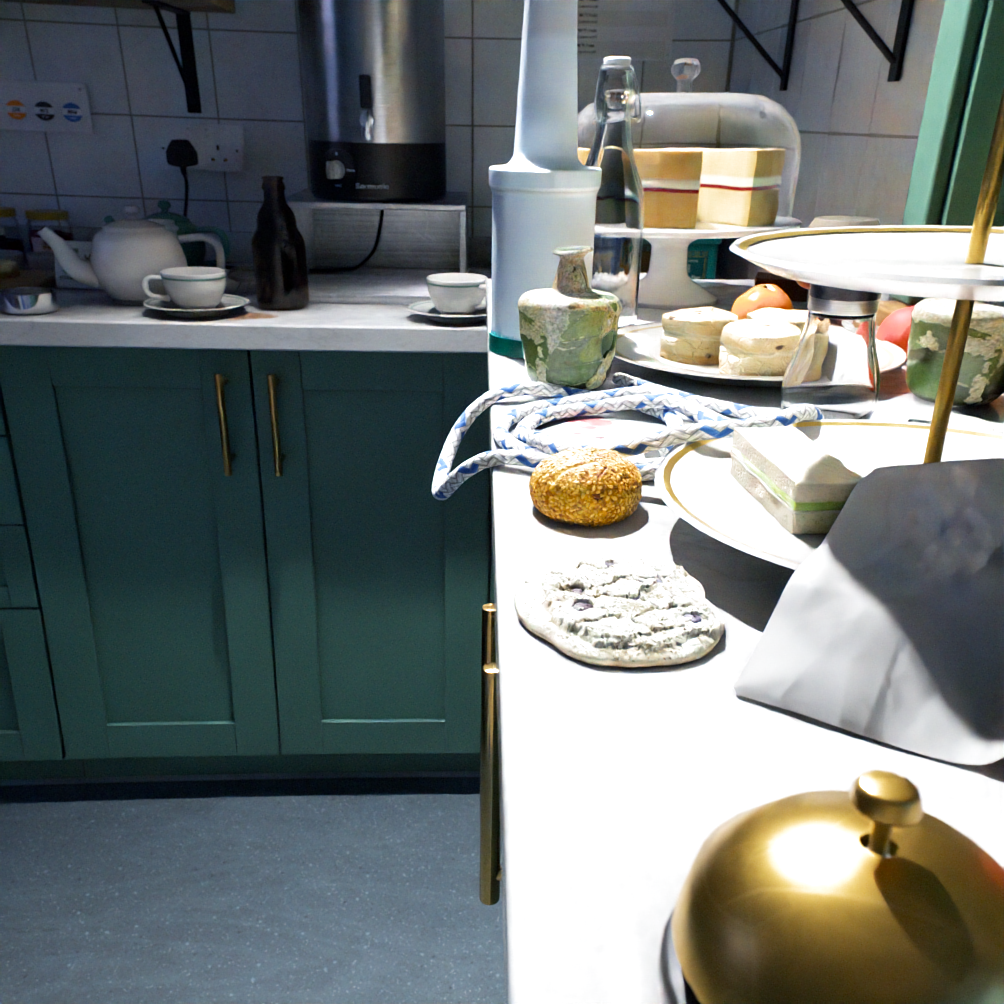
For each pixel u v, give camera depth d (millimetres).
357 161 1667
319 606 1688
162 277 1464
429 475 1601
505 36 1884
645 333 960
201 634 1703
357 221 1964
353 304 1604
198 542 1638
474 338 1450
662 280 1197
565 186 864
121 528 1625
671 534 537
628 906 287
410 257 1992
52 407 1538
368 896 1614
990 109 992
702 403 761
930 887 226
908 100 1128
